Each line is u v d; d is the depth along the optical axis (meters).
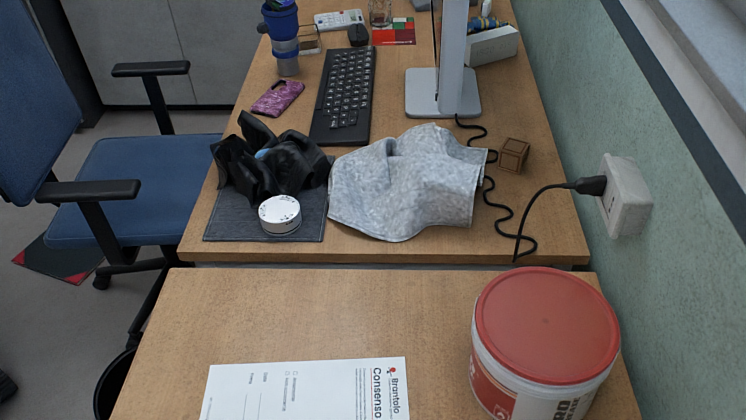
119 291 1.939
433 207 1.048
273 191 1.110
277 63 1.489
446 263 1.041
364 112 1.334
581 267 1.158
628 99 0.920
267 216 1.054
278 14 1.371
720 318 0.650
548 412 0.732
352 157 1.182
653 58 0.828
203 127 2.641
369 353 0.879
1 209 2.263
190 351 0.891
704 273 0.685
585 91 1.138
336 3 1.827
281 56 1.455
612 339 0.720
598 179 0.891
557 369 0.694
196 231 1.085
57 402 1.644
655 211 0.819
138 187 1.310
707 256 0.678
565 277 0.796
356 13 1.724
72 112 1.661
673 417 0.761
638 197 0.831
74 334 1.816
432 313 0.930
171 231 1.496
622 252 0.941
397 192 1.055
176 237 1.488
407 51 1.581
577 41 1.193
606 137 1.019
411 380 0.843
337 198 1.087
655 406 0.815
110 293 1.934
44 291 1.949
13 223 2.202
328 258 1.044
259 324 0.924
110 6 2.342
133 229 1.501
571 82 1.234
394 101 1.397
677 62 0.756
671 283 0.769
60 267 2.006
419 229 1.058
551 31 1.405
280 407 0.817
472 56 1.482
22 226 2.188
